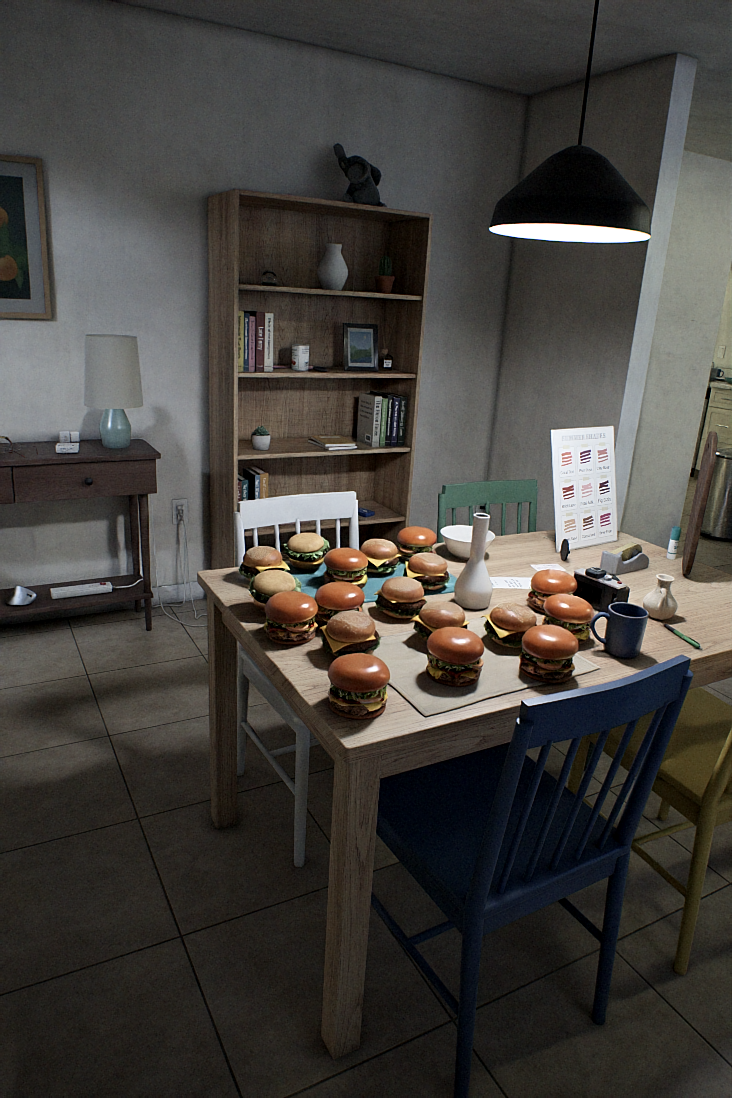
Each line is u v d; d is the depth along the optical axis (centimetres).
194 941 169.5
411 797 153.0
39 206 275.1
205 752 240.6
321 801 220.6
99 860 191.9
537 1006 158.4
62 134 272.8
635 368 325.4
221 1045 145.8
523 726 107.8
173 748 241.5
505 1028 153.0
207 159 299.5
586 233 170.1
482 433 410.2
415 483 399.5
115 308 301.2
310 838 205.0
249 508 204.4
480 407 404.0
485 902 124.3
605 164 146.3
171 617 337.0
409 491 356.9
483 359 394.9
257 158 308.5
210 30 284.6
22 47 258.1
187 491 340.6
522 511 397.3
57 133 271.9
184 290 311.8
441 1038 150.1
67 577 326.9
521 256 375.7
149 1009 152.2
